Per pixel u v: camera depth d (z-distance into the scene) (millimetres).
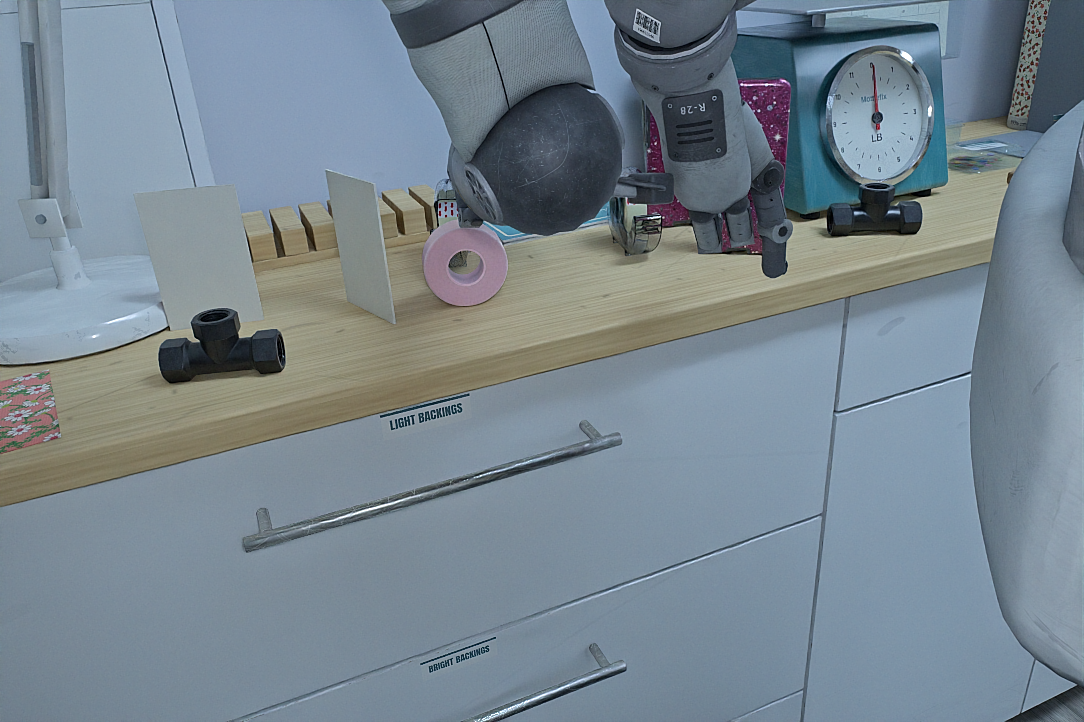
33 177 663
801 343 770
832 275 735
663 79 450
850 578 939
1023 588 185
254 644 659
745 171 507
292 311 723
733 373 751
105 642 608
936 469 925
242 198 888
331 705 714
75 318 670
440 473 668
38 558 565
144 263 784
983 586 1058
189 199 657
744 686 938
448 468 669
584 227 880
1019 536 186
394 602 698
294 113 877
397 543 677
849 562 927
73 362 653
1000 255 245
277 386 598
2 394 608
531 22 368
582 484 731
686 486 782
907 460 899
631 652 840
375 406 606
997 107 1268
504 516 710
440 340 653
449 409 648
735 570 856
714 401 755
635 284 735
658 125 497
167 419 563
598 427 713
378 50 886
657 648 854
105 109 807
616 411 715
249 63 842
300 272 811
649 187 485
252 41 836
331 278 791
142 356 656
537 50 377
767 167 524
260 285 785
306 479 622
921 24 880
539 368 650
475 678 769
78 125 803
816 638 957
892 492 910
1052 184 260
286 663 679
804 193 849
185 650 637
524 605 758
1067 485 168
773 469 820
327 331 680
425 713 760
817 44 830
